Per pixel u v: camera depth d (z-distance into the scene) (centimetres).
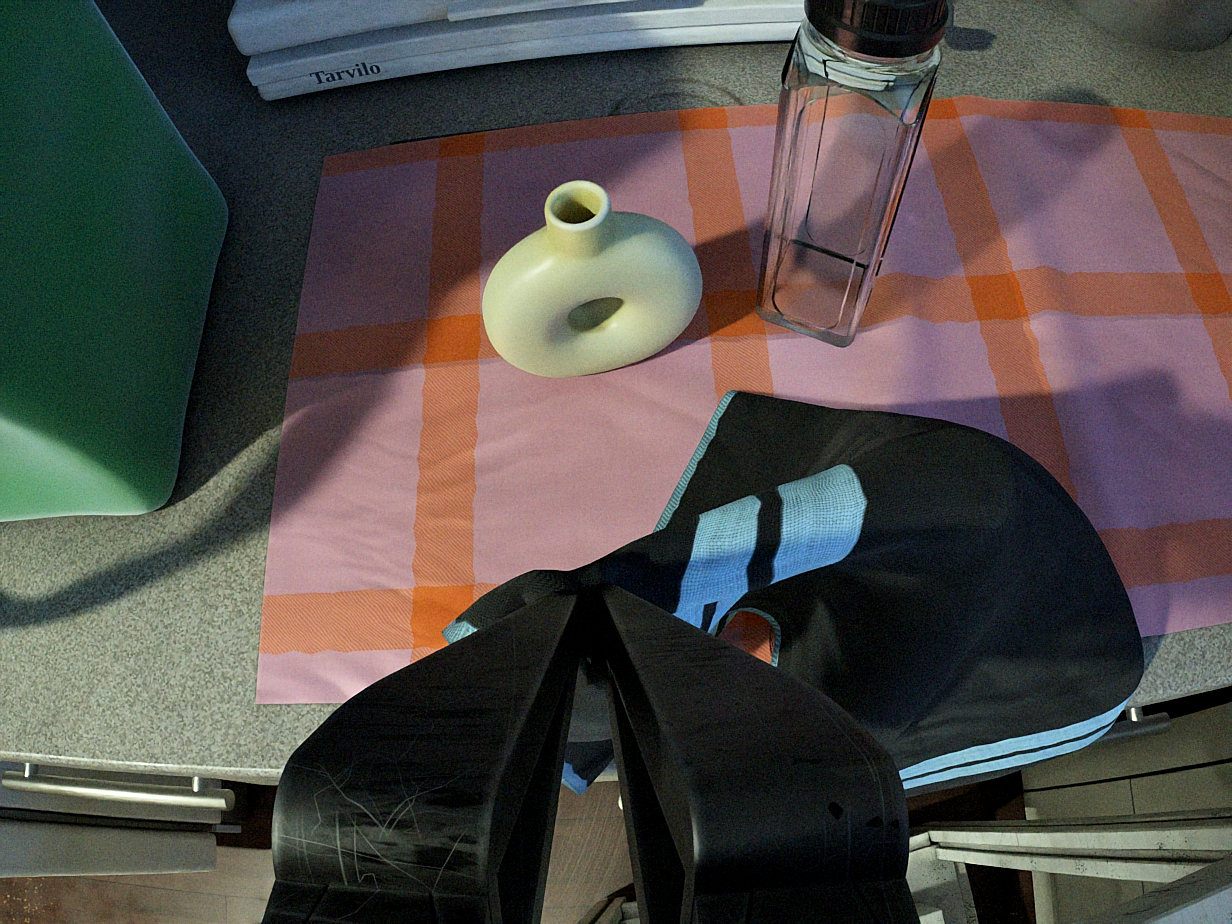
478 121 44.7
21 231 25.7
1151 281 37.7
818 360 37.0
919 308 37.3
